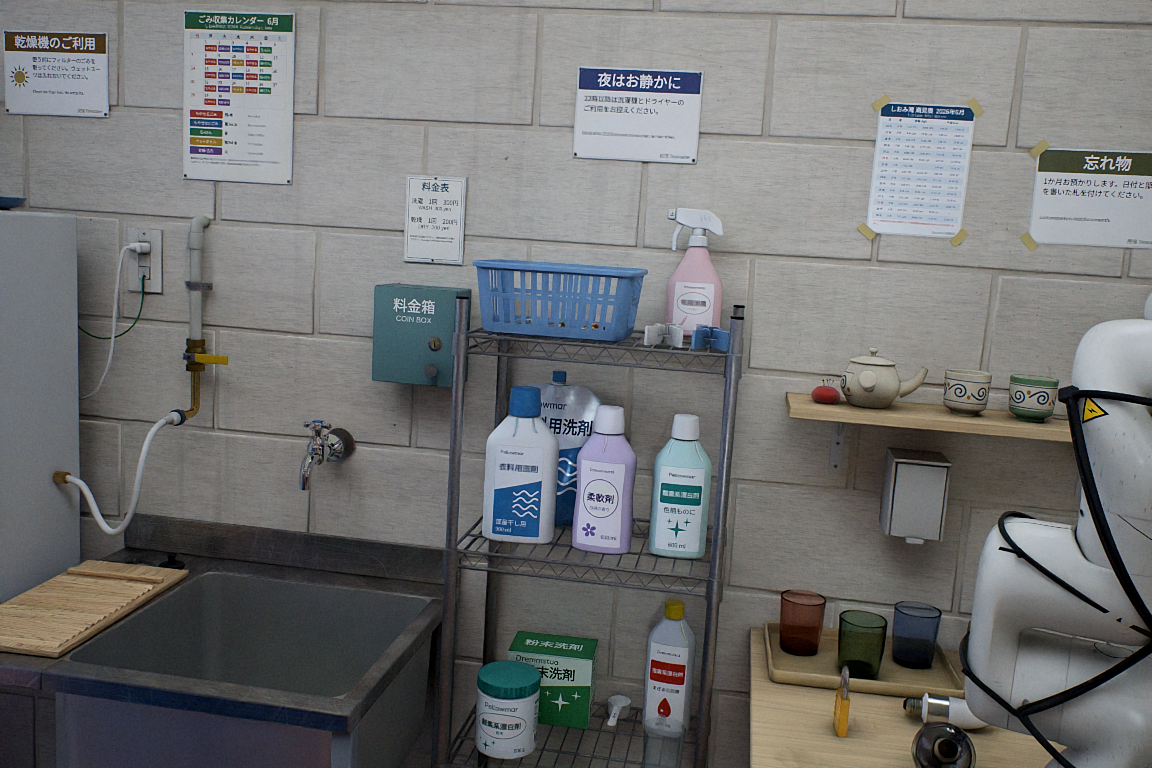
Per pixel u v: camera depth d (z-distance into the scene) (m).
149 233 1.908
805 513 1.783
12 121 1.932
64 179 1.932
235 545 1.957
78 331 1.970
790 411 1.595
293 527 1.949
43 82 1.907
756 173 1.719
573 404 1.741
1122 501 0.815
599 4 1.724
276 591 1.878
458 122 1.796
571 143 1.764
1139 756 0.850
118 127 1.899
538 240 1.801
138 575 1.793
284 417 1.922
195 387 1.903
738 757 1.865
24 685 1.455
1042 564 0.859
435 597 1.832
